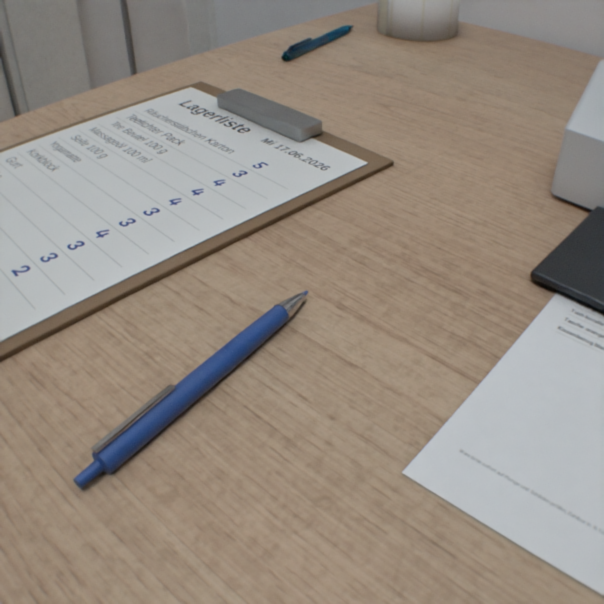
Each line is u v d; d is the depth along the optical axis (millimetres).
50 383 280
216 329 308
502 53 645
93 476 234
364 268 346
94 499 232
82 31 2035
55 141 471
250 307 321
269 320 298
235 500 233
